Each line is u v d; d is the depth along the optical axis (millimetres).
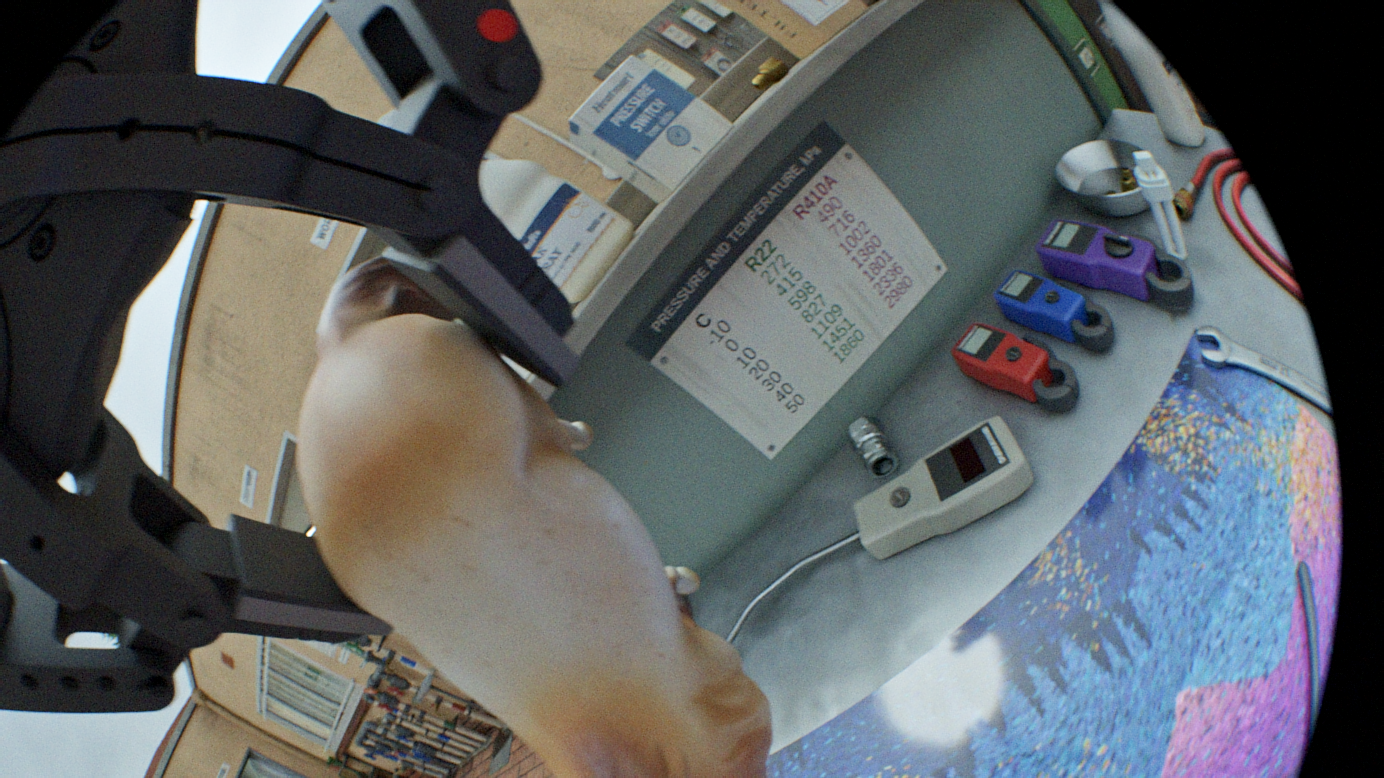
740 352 395
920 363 392
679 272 353
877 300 355
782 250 335
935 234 307
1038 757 150
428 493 59
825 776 271
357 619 75
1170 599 106
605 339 390
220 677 3173
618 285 269
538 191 258
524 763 2552
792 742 313
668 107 212
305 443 67
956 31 140
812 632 360
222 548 57
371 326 71
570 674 66
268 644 2748
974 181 260
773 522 480
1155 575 120
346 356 66
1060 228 201
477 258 53
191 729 3218
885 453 345
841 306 362
